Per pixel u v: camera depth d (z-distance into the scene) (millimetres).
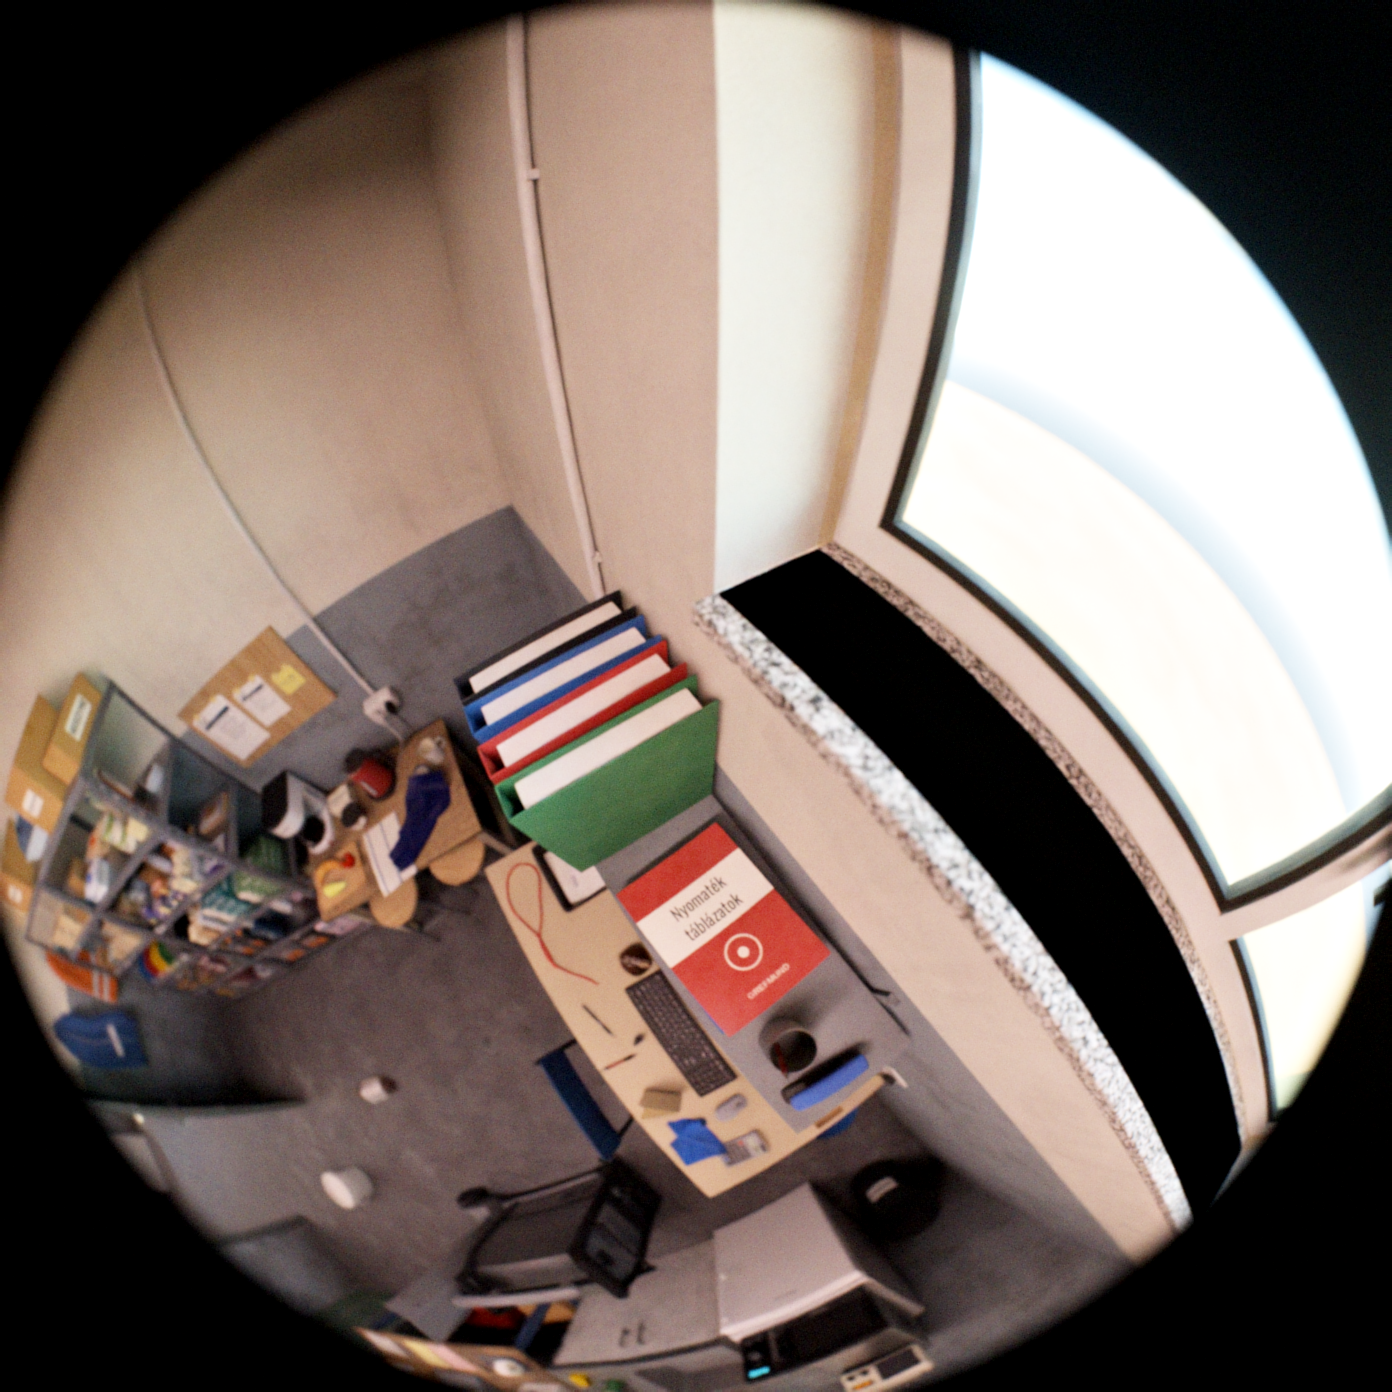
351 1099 1097
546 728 499
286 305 295
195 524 481
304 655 1017
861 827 378
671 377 259
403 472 882
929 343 192
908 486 303
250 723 962
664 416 298
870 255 167
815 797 435
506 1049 1462
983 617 297
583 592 898
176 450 308
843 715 319
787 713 337
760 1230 761
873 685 334
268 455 553
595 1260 451
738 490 315
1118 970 171
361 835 1337
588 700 520
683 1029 993
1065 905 216
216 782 942
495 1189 949
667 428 306
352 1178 673
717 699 540
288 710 1070
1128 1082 102
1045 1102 214
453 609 1336
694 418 270
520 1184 997
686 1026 1002
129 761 533
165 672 591
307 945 1445
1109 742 221
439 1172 946
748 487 318
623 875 687
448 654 1457
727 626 373
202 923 790
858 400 297
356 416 669
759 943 575
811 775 419
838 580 408
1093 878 222
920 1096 653
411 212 299
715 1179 700
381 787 1390
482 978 1662
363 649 1181
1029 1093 243
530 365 461
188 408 268
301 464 645
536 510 906
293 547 780
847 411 302
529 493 882
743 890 623
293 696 1057
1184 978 134
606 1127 868
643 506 427
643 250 176
